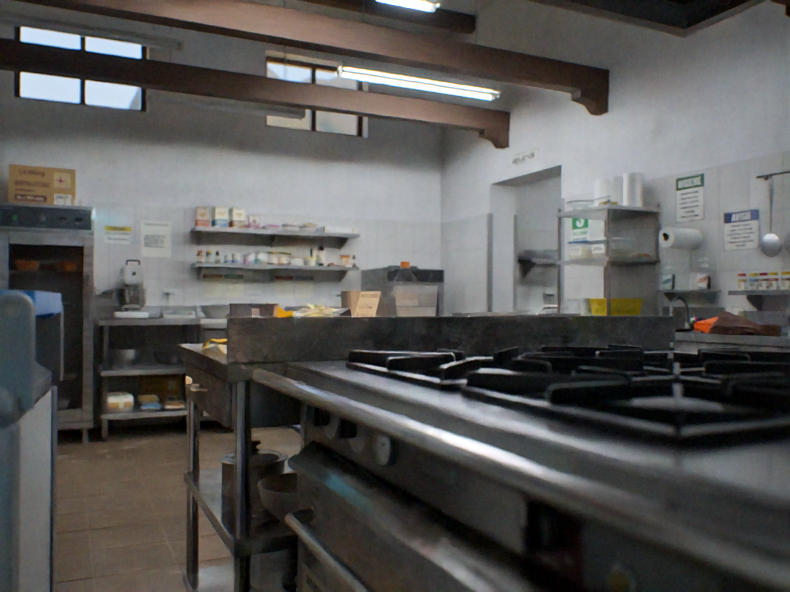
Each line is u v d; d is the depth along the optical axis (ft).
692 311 13.696
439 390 3.444
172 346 19.451
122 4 11.511
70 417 16.395
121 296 17.372
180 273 19.541
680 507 1.810
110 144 18.777
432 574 3.001
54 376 4.628
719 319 10.437
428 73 22.908
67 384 18.111
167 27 19.404
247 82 16.354
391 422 2.848
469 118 18.939
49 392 4.595
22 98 17.885
